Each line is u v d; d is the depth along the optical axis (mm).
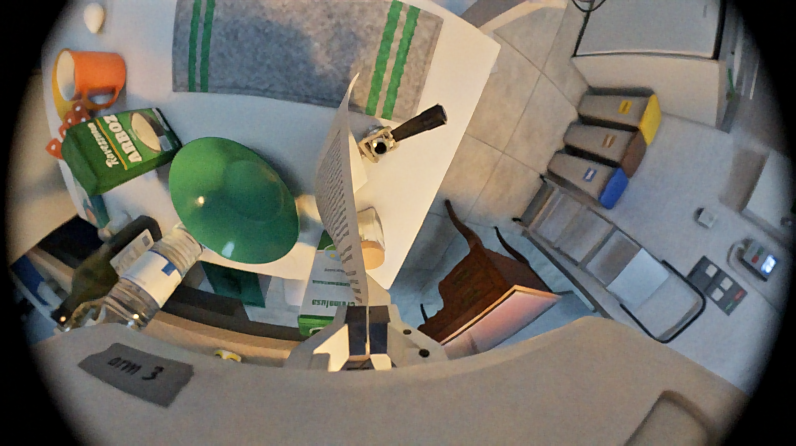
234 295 751
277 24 162
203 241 240
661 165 615
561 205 1307
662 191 611
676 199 529
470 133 1025
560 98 963
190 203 217
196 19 120
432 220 1337
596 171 871
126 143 112
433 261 1598
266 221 314
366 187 324
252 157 223
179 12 102
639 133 610
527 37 739
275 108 226
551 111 1010
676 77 320
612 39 520
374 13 180
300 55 193
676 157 522
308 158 276
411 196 350
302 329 213
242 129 228
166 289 189
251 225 303
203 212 240
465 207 1326
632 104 632
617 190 803
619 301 711
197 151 180
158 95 154
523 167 1223
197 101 185
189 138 208
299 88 216
